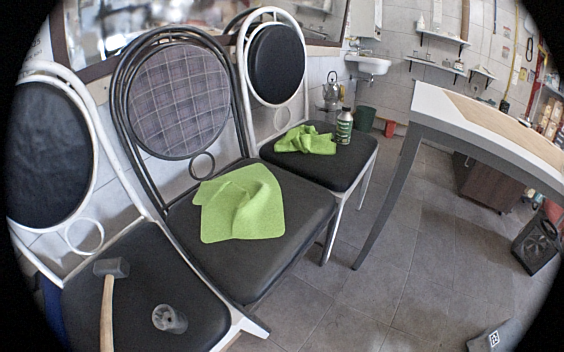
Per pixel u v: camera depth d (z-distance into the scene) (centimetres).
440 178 128.2
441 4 89.9
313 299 67.1
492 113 47.5
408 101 168.1
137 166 38.3
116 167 33.7
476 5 66.2
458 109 39.7
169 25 31.7
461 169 110.4
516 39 52.1
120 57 26.1
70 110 19.2
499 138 24.8
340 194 55.7
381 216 53.2
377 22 126.9
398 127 189.9
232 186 52.7
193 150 50.7
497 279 50.3
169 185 62.4
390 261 78.1
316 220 44.2
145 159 51.4
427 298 58.2
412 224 94.9
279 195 50.7
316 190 52.3
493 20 61.9
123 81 28.9
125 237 35.7
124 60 26.9
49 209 17.7
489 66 90.6
